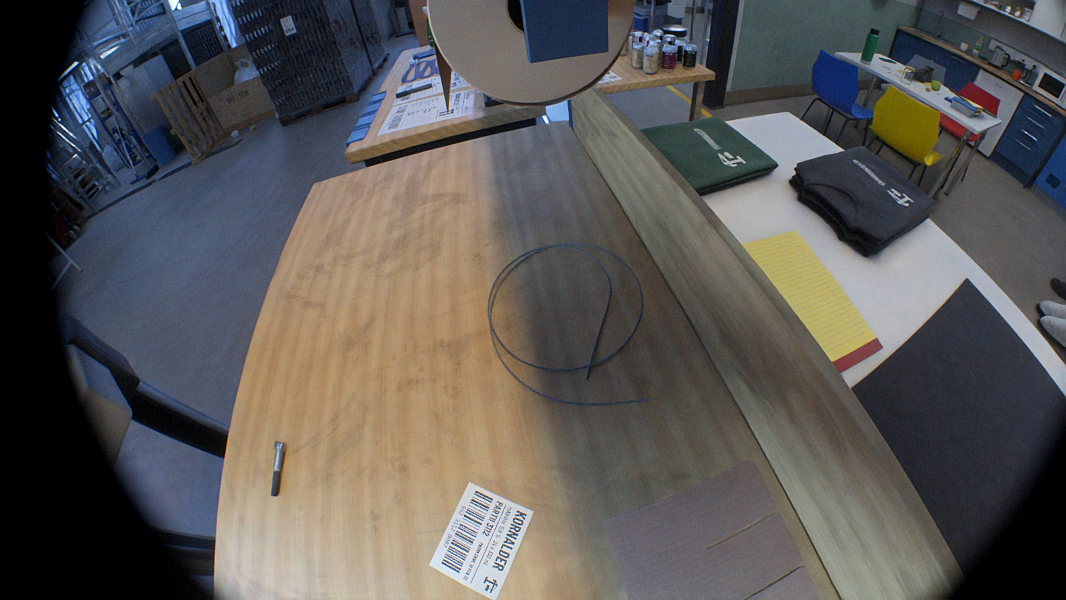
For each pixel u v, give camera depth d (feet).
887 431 1.058
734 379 1.068
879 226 1.820
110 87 8.128
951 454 0.859
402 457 0.957
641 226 1.679
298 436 0.957
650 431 1.028
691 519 0.785
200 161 10.255
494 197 2.035
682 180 1.221
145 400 0.988
